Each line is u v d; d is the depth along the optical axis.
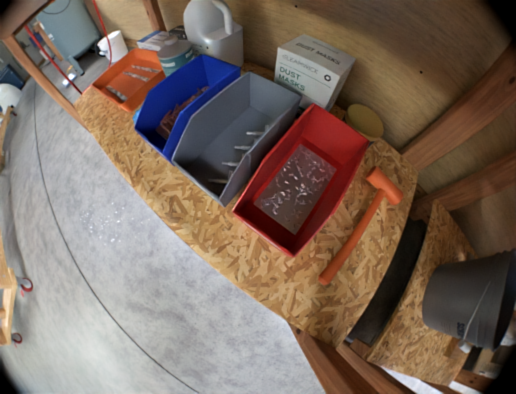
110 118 0.490
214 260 0.362
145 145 0.448
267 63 0.615
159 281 0.540
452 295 0.221
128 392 0.355
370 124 0.374
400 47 0.258
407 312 0.319
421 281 0.343
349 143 0.352
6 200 0.619
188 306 0.517
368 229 0.378
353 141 0.339
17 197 0.629
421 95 0.313
